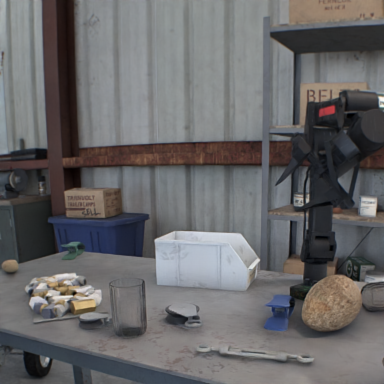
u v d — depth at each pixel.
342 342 0.813
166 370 0.717
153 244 3.488
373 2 1.800
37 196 3.607
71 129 3.497
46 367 2.501
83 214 2.919
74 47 3.262
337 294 0.821
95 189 2.893
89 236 2.874
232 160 2.781
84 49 3.252
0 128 3.872
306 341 0.820
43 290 1.032
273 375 0.693
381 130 0.732
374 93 0.793
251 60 2.725
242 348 0.763
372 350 0.777
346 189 2.718
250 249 1.229
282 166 2.852
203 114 2.989
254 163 2.727
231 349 0.758
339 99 0.816
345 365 0.723
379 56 2.386
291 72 2.645
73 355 0.875
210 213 3.185
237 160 2.766
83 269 1.361
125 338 0.838
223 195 3.099
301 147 0.789
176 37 2.897
